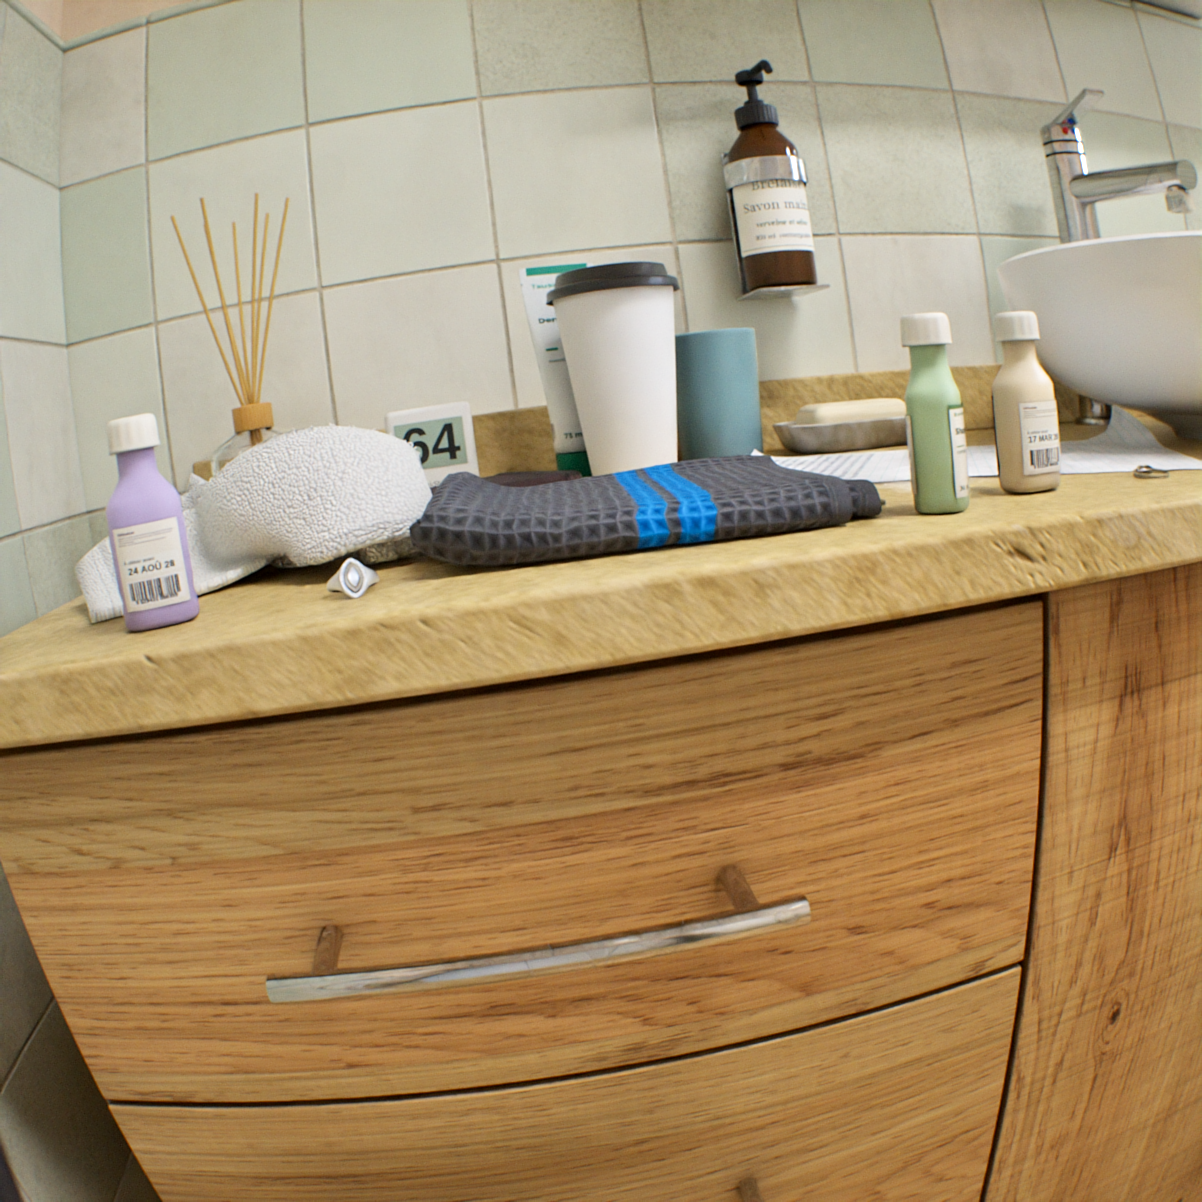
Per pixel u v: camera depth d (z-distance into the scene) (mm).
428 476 700
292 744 333
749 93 702
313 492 397
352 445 412
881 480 490
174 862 335
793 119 755
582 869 357
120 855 332
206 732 329
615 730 348
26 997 476
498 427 756
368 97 705
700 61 735
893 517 375
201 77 679
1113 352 515
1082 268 499
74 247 692
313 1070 360
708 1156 396
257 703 309
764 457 503
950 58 759
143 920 338
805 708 356
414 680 314
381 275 739
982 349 816
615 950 317
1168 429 672
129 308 711
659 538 360
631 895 362
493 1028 366
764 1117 395
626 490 428
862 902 377
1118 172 644
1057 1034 415
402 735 338
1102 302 497
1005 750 373
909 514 378
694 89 740
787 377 798
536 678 351
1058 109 781
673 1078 383
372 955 353
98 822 328
